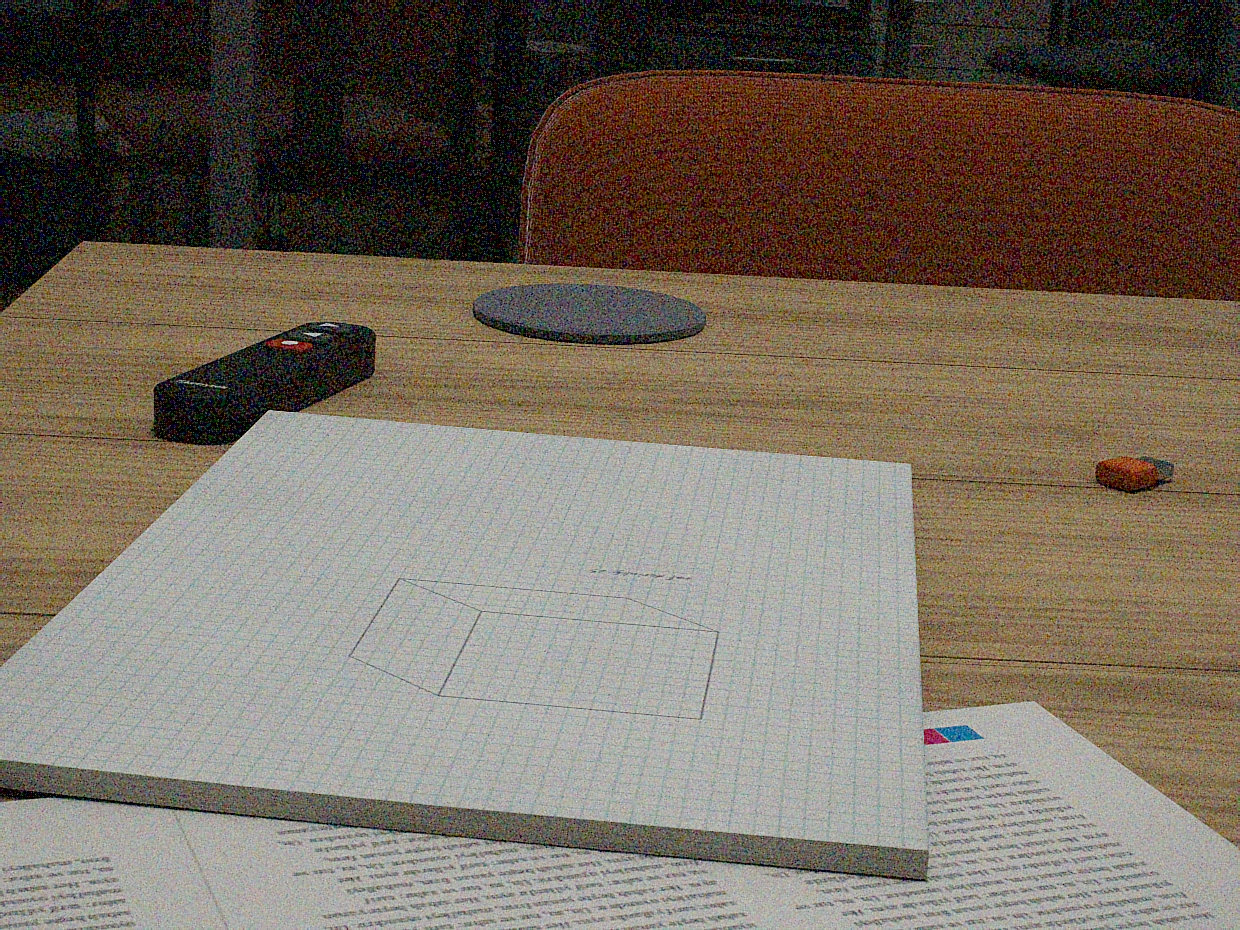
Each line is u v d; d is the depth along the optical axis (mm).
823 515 692
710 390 860
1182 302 1073
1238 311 1060
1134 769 535
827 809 485
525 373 870
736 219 1245
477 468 720
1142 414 862
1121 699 578
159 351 870
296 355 808
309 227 5218
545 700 536
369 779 487
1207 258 1260
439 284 1018
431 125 3535
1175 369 938
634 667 560
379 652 560
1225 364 952
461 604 597
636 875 465
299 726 513
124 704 518
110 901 442
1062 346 968
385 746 505
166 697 524
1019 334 986
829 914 453
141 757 490
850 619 602
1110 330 1004
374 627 577
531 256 1255
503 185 4880
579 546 649
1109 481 763
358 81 5708
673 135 1241
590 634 581
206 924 435
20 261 4428
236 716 516
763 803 486
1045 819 502
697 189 1243
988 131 1249
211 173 2256
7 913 435
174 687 530
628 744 513
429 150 3467
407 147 3442
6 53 7812
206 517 656
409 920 441
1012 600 647
